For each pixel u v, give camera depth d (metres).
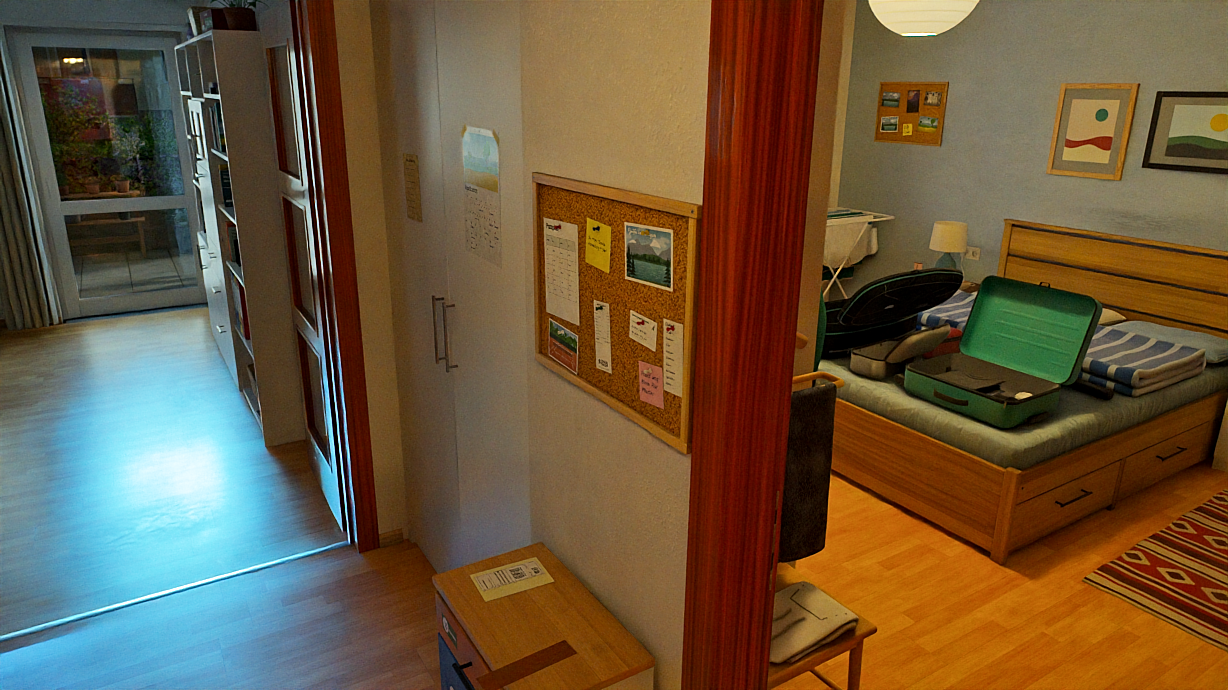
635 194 1.385
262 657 2.561
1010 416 3.087
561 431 1.817
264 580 2.959
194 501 3.514
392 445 3.102
